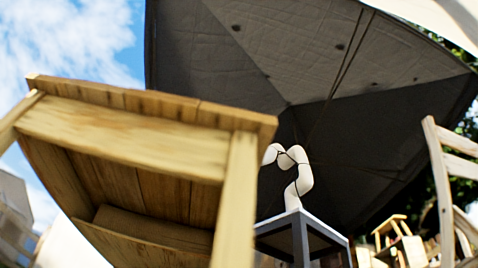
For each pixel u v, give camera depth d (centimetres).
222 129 45.6
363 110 228.3
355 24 143.2
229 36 183.1
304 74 210.1
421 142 203.7
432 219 509.5
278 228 72.6
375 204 270.3
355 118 237.8
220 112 43.1
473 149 46.0
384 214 454.2
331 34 156.7
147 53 156.9
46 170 48.2
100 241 71.2
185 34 166.6
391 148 225.5
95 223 64.5
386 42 148.5
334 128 260.1
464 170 41.1
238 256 25.8
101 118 41.0
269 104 266.0
